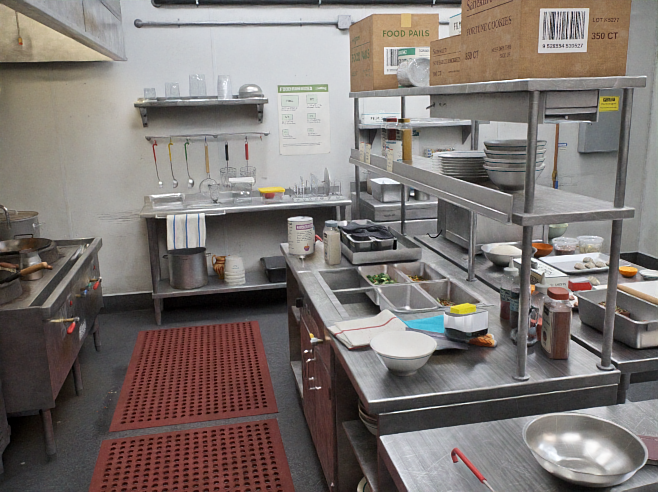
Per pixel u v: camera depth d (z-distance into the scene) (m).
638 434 1.480
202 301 5.190
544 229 3.035
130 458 2.947
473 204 1.804
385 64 2.829
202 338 4.443
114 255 4.973
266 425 3.209
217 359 4.056
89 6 3.121
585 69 1.571
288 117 4.995
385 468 1.649
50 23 2.421
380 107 5.127
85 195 4.827
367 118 4.924
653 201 5.667
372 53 2.815
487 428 1.526
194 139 4.894
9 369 2.784
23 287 3.194
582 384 1.713
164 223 4.994
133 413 3.388
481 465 1.374
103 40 3.506
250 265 5.210
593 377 1.715
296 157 5.083
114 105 4.723
